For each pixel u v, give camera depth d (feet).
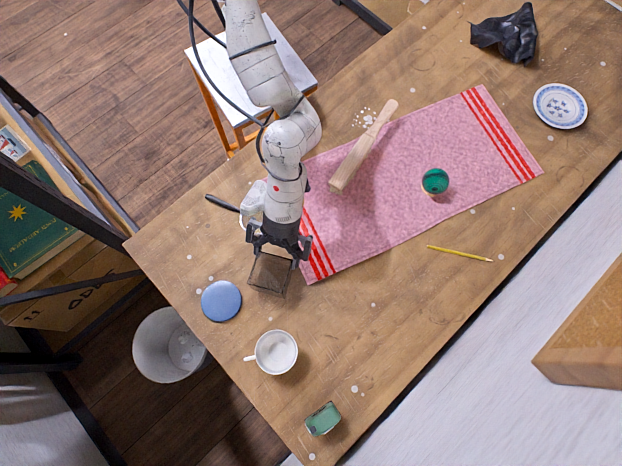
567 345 1.314
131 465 5.016
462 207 3.137
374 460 2.263
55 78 6.890
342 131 3.370
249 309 2.893
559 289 2.107
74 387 5.306
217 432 5.138
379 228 3.077
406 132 3.351
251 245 3.048
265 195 2.362
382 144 3.314
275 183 2.189
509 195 3.186
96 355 5.436
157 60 7.018
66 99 6.754
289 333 2.840
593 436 1.056
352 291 2.937
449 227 3.098
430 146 3.310
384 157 3.273
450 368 2.510
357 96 3.482
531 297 2.365
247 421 5.180
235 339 2.826
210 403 5.248
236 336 2.833
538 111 3.365
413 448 1.954
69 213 3.117
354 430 2.642
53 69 6.951
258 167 3.260
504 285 3.111
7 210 3.851
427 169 3.242
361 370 2.762
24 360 4.622
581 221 2.826
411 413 2.410
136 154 6.422
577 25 3.741
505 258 3.020
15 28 7.237
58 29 7.234
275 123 1.947
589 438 1.061
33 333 5.207
